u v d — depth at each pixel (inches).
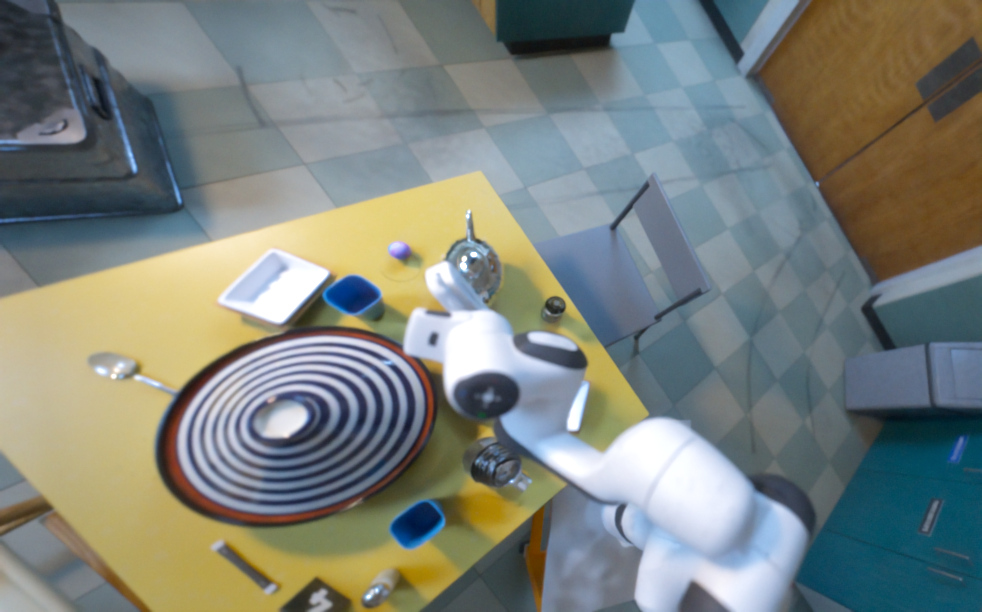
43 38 33.11
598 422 36.03
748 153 99.87
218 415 20.81
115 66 43.76
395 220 31.21
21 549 33.88
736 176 95.35
